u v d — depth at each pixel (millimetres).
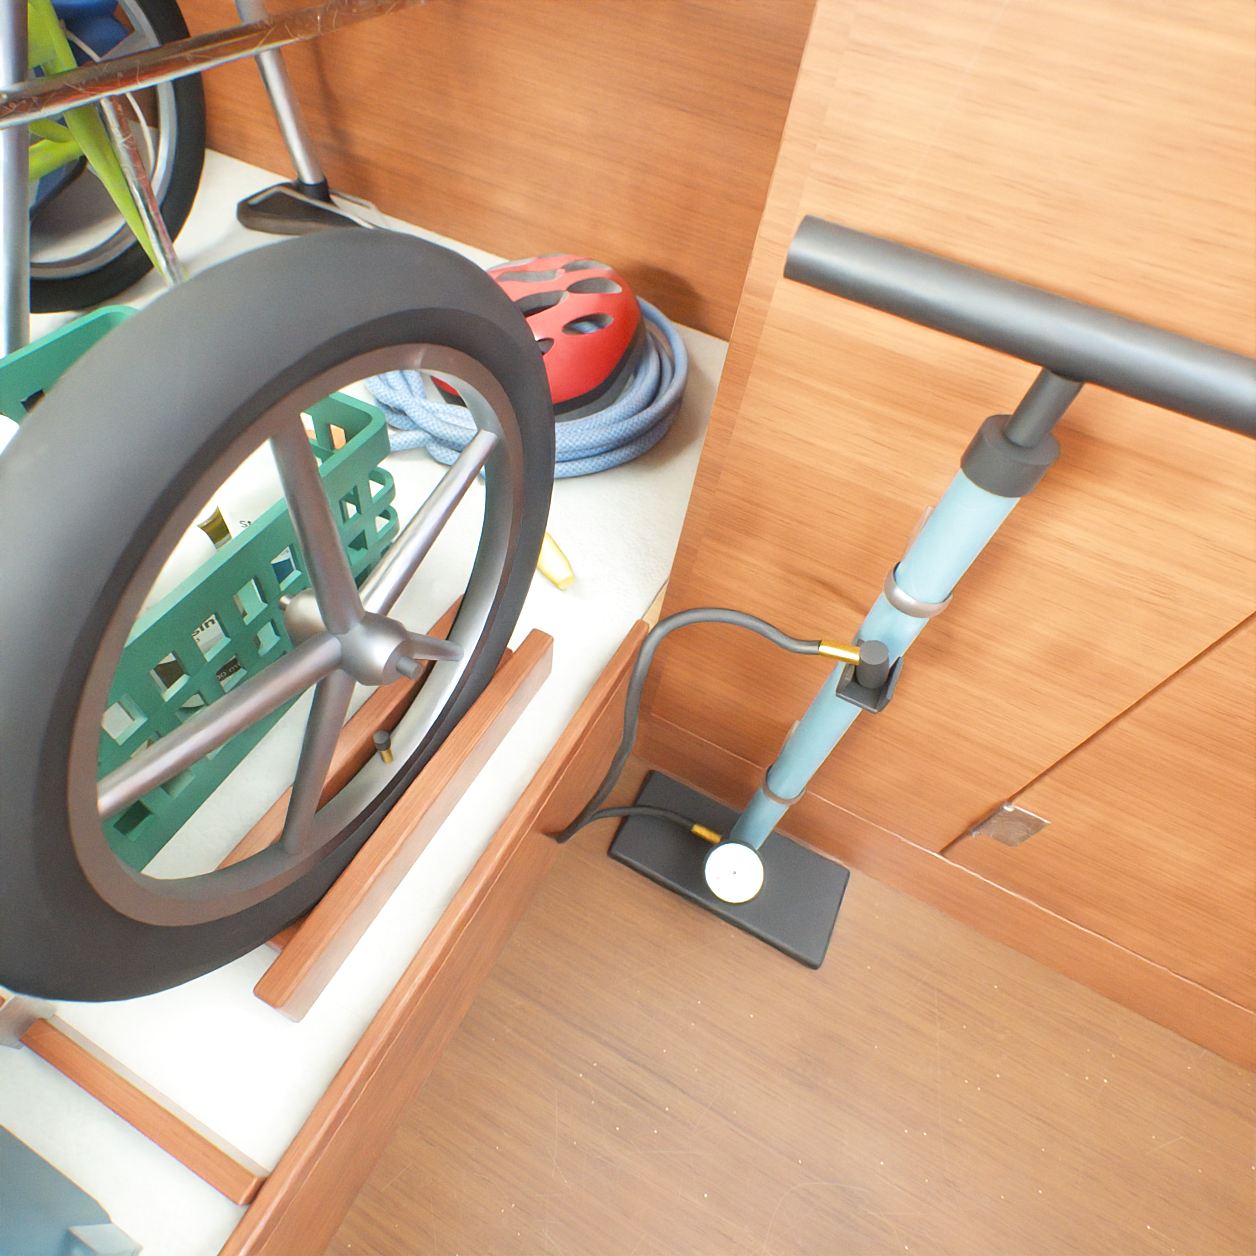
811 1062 672
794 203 363
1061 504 406
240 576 466
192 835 523
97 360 211
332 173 1110
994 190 322
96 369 210
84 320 580
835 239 300
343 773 515
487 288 337
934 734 583
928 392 397
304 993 440
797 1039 683
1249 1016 646
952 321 296
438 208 1066
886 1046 687
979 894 712
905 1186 622
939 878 725
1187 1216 630
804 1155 628
